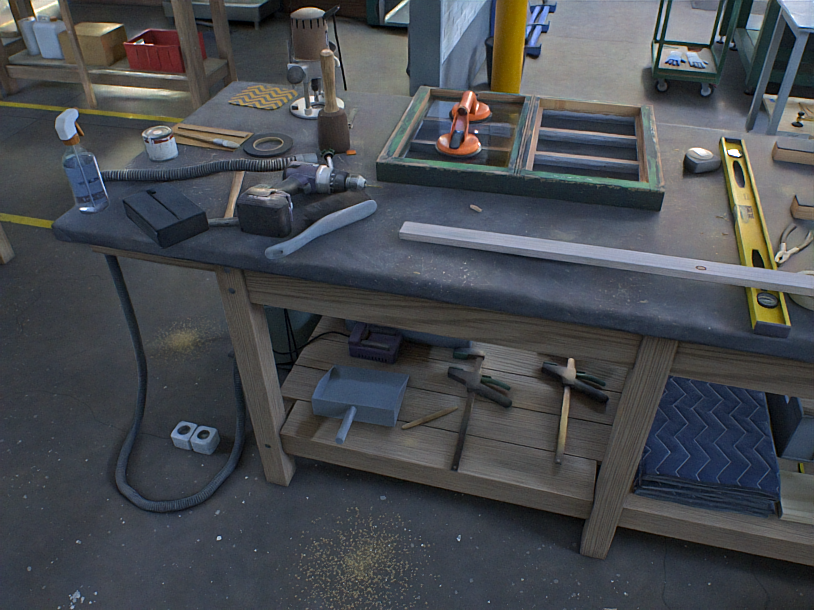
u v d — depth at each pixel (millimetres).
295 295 1504
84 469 2057
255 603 1721
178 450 2115
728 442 1686
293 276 1400
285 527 1897
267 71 4758
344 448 1822
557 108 1891
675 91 4405
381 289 1354
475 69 4589
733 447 1673
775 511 1641
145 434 2167
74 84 4647
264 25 5637
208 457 2093
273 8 5683
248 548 1845
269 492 1990
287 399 1977
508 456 1791
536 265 1350
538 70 4713
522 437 1841
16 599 1723
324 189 1556
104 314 2649
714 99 4300
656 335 1242
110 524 1904
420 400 1953
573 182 1508
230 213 1494
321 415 1909
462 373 2002
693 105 4221
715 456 1655
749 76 4277
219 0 4103
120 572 1787
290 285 1489
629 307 1246
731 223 1467
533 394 1966
